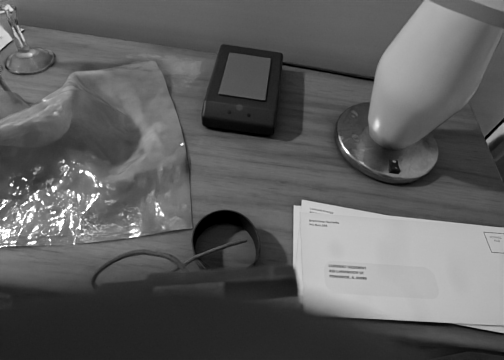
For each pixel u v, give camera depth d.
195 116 0.427
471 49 0.274
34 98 0.418
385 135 0.376
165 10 0.492
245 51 0.465
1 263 0.295
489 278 0.327
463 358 0.673
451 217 0.374
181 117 0.424
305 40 0.509
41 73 0.446
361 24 0.479
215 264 0.314
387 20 0.470
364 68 0.539
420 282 0.318
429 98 0.307
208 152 0.394
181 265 0.200
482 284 0.323
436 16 0.274
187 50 0.509
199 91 0.456
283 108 0.453
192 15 0.494
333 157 0.409
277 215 0.353
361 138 0.408
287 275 0.107
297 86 0.484
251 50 0.468
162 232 0.328
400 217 0.364
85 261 0.304
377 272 0.320
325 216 0.350
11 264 0.296
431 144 0.418
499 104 0.570
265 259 0.322
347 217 0.352
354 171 0.399
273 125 0.401
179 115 0.425
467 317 0.302
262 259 0.322
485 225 0.372
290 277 0.106
